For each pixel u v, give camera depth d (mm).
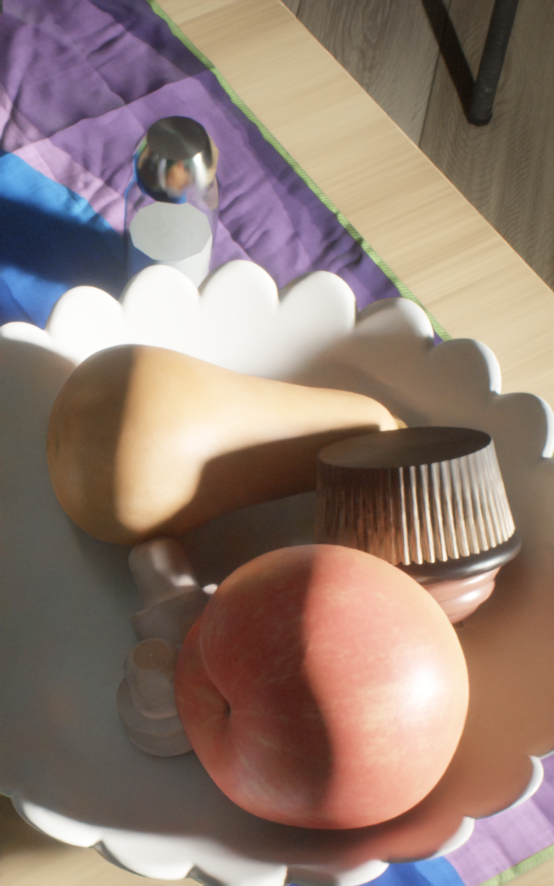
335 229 681
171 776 545
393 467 521
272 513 598
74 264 675
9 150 708
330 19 1825
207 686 497
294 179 696
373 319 594
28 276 672
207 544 592
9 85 729
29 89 727
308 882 483
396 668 468
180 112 717
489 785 504
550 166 1702
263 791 483
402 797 481
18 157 706
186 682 504
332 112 716
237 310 605
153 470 538
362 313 596
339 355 602
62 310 595
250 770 482
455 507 521
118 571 588
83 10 752
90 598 582
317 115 716
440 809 506
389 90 1766
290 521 596
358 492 527
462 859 540
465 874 537
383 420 575
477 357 578
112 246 680
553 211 1671
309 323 602
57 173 702
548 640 537
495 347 648
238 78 729
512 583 560
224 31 744
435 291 664
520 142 1721
